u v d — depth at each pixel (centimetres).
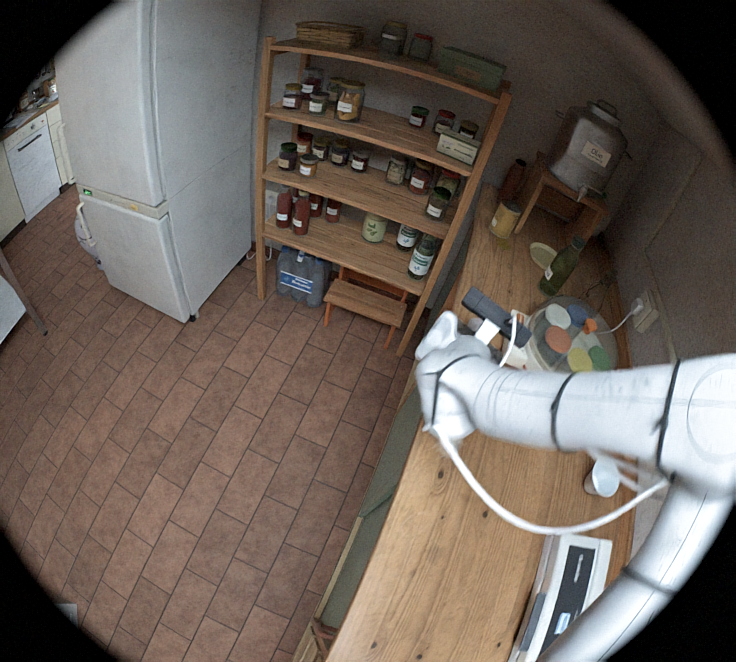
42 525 96.2
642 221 96.4
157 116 89.9
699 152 61.6
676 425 15.5
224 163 141.0
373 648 42.4
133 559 104.0
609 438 20.2
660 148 86.0
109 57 67.3
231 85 115.6
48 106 157.0
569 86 92.6
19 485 101.9
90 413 136.0
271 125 148.3
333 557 124.1
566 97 96.3
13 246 183.5
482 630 45.4
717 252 54.2
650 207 91.8
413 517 58.2
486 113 114.7
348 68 118.2
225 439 145.6
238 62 110.4
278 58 121.2
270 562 118.3
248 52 111.7
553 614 42.1
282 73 126.6
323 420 159.5
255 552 119.6
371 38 105.6
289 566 118.8
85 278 180.1
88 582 89.7
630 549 51.6
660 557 15.0
